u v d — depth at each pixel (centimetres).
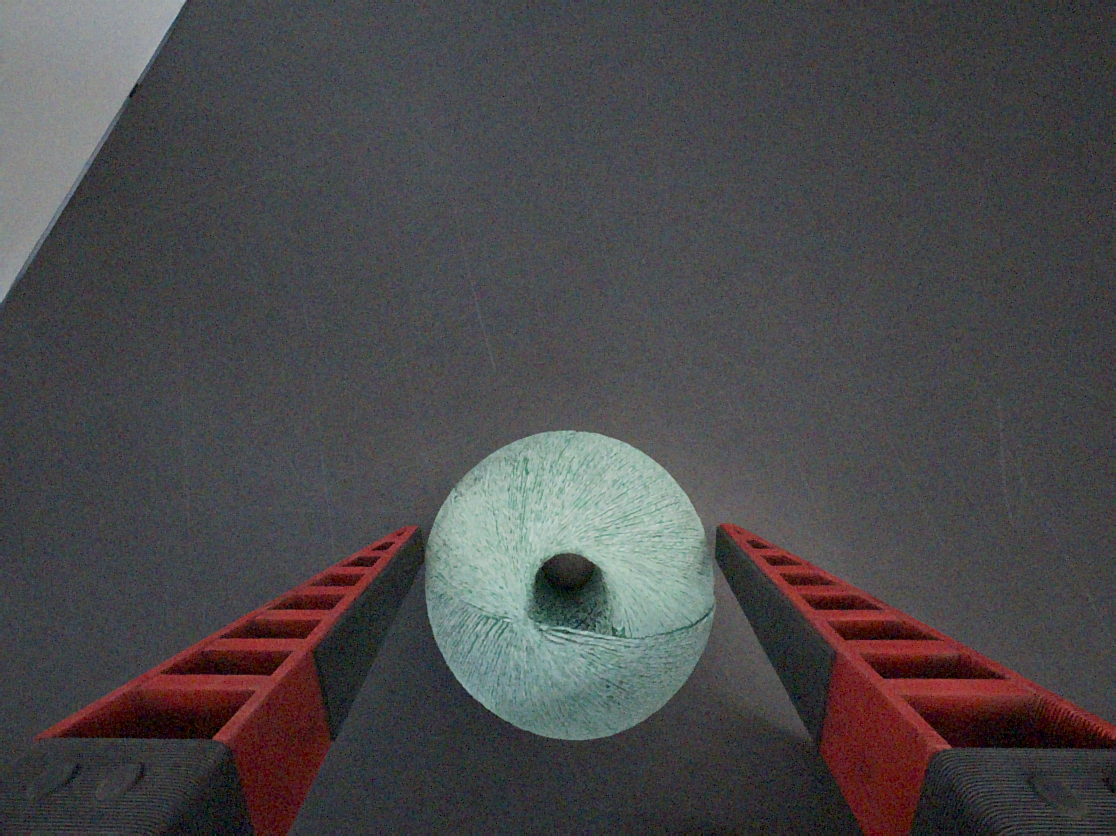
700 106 21.4
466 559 12.3
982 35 21.2
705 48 22.0
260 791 6.7
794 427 18.2
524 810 16.2
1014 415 17.8
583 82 22.1
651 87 21.8
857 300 19.1
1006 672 7.1
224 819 6.0
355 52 23.3
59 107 21.3
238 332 20.6
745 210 20.2
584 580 17.6
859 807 7.2
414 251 20.9
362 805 16.6
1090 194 19.4
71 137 22.0
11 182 20.6
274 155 22.4
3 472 20.0
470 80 22.5
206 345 20.6
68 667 18.2
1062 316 18.4
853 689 7.3
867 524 17.4
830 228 19.8
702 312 19.4
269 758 6.9
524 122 21.9
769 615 10.2
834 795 15.7
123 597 18.6
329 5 24.1
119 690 7.1
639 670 11.4
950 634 16.5
